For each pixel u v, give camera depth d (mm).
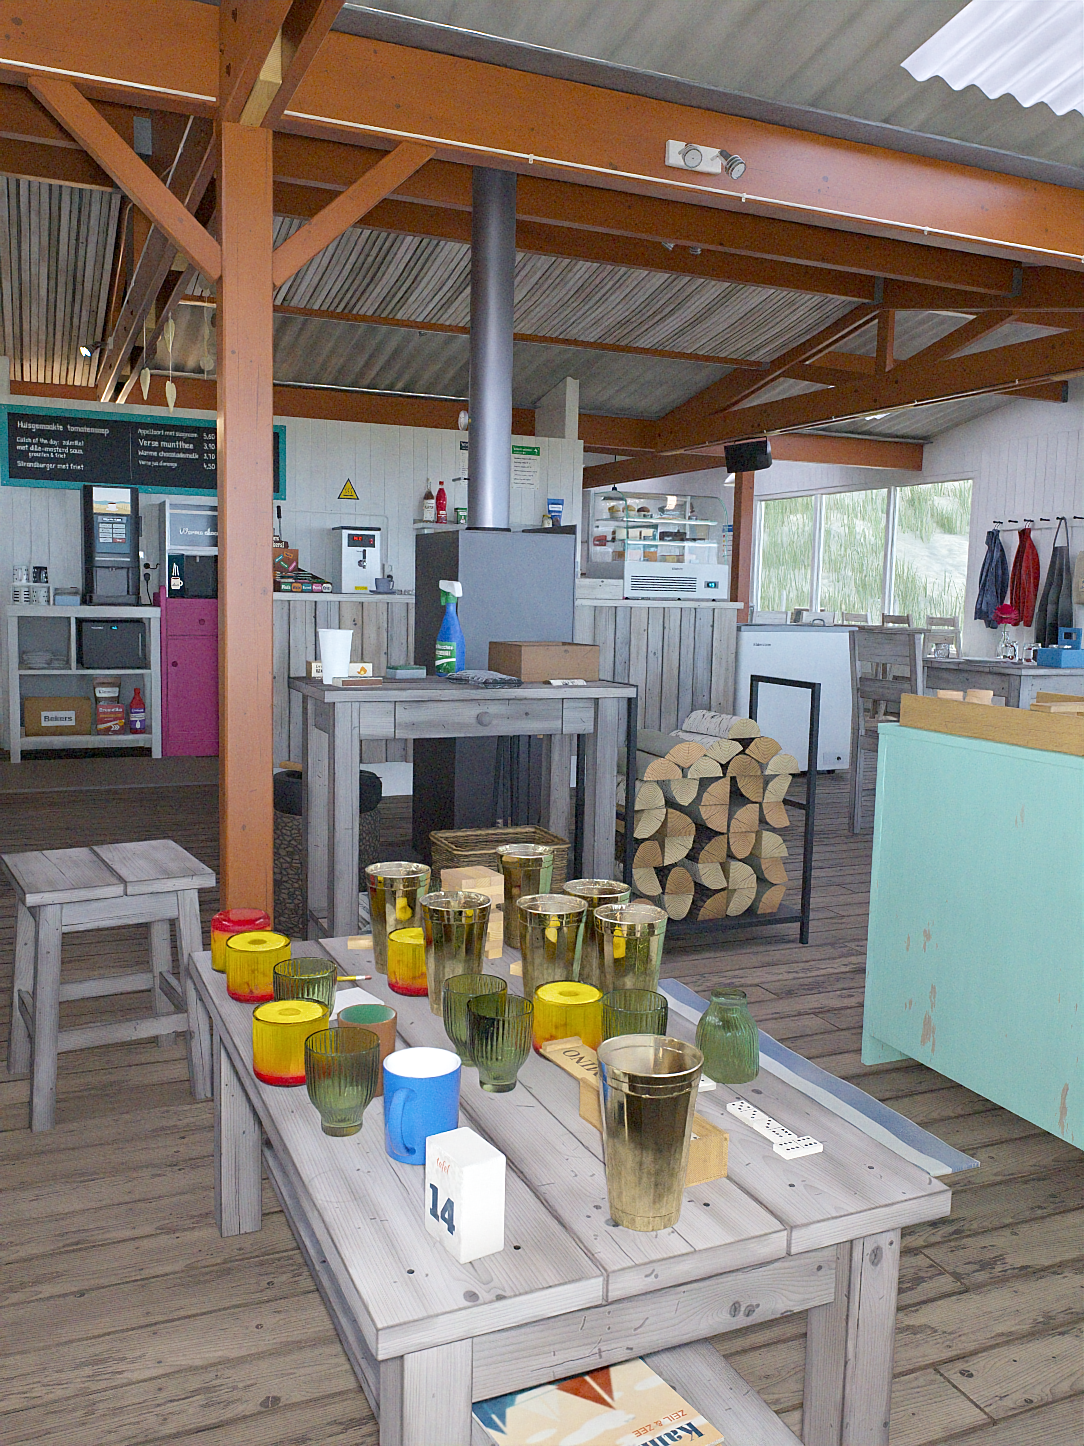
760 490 12680
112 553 6742
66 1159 2110
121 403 7139
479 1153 1051
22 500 6980
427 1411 1008
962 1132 2303
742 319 7091
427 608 4250
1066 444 8948
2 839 4673
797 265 6579
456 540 3948
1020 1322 1700
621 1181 1095
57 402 6998
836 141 3495
